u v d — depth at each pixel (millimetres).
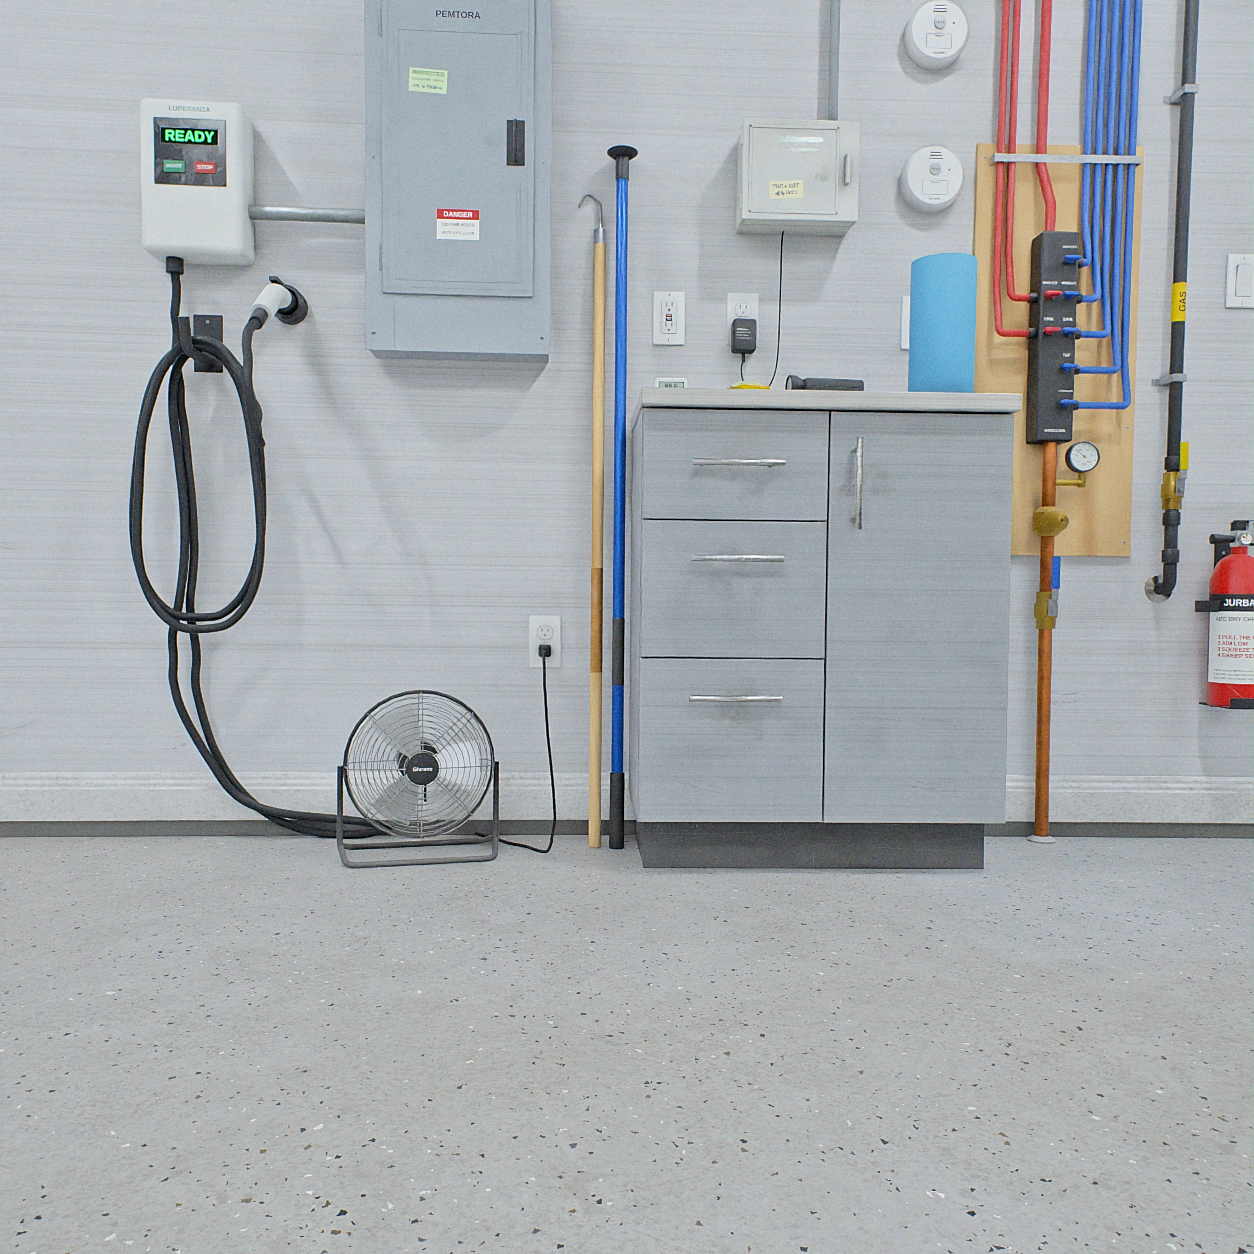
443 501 2421
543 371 2424
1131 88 2438
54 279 2369
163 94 2368
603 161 2417
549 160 2310
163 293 2380
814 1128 1117
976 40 2448
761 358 2446
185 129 2273
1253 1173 1053
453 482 2421
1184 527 2503
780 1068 1256
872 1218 960
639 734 2088
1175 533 2444
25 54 2353
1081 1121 1145
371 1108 1150
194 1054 1281
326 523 2411
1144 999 1495
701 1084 1212
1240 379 2499
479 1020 1385
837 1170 1038
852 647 2094
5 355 2368
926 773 2109
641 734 2080
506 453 2425
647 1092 1191
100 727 2400
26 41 2352
